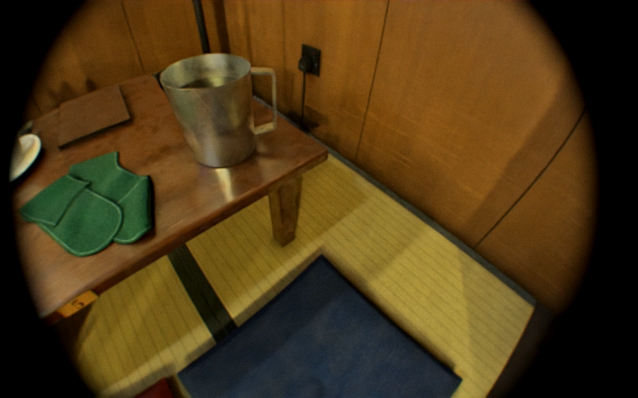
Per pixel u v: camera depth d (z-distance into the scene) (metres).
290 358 0.481
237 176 0.424
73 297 0.278
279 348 0.494
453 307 0.601
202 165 0.440
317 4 0.722
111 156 0.445
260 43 1.038
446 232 0.753
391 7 0.565
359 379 0.458
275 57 1.008
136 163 0.440
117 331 0.536
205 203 0.383
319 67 0.848
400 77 0.644
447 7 0.475
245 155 0.445
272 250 0.699
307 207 0.804
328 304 0.557
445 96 0.577
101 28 0.847
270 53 1.020
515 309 0.591
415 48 0.575
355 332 0.518
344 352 0.491
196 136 0.385
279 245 0.710
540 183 0.494
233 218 0.768
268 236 0.729
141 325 0.551
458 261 0.687
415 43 0.568
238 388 0.443
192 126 0.371
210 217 0.370
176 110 0.360
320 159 0.478
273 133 0.508
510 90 0.463
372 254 0.699
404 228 0.760
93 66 0.909
